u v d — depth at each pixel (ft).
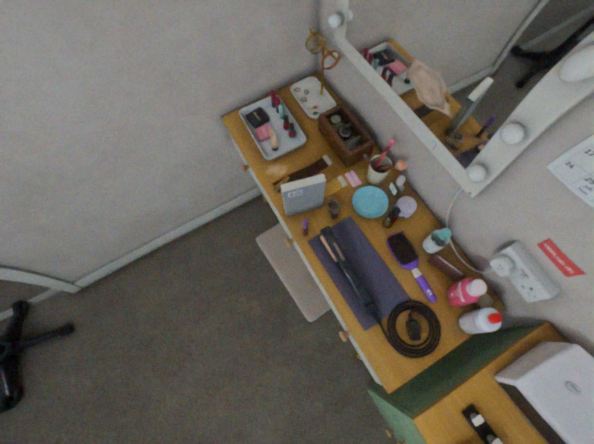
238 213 6.289
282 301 5.620
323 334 5.392
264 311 5.567
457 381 2.744
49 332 5.349
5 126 2.866
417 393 3.098
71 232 4.476
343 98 4.108
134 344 5.428
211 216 6.120
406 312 3.142
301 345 5.340
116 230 5.016
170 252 6.036
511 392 2.454
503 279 2.969
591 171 1.802
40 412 5.107
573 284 2.278
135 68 3.041
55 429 5.010
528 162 2.124
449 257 3.332
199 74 3.490
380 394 3.909
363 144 3.578
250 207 6.329
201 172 4.926
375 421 4.866
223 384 5.154
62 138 3.218
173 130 3.955
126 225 5.048
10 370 5.157
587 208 1.924
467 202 2.934
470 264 3.295
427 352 2.985
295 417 4.935
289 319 5.502
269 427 4.891
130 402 5.077
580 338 2.505
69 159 3.474
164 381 5.191
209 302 5.661
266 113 4.105
